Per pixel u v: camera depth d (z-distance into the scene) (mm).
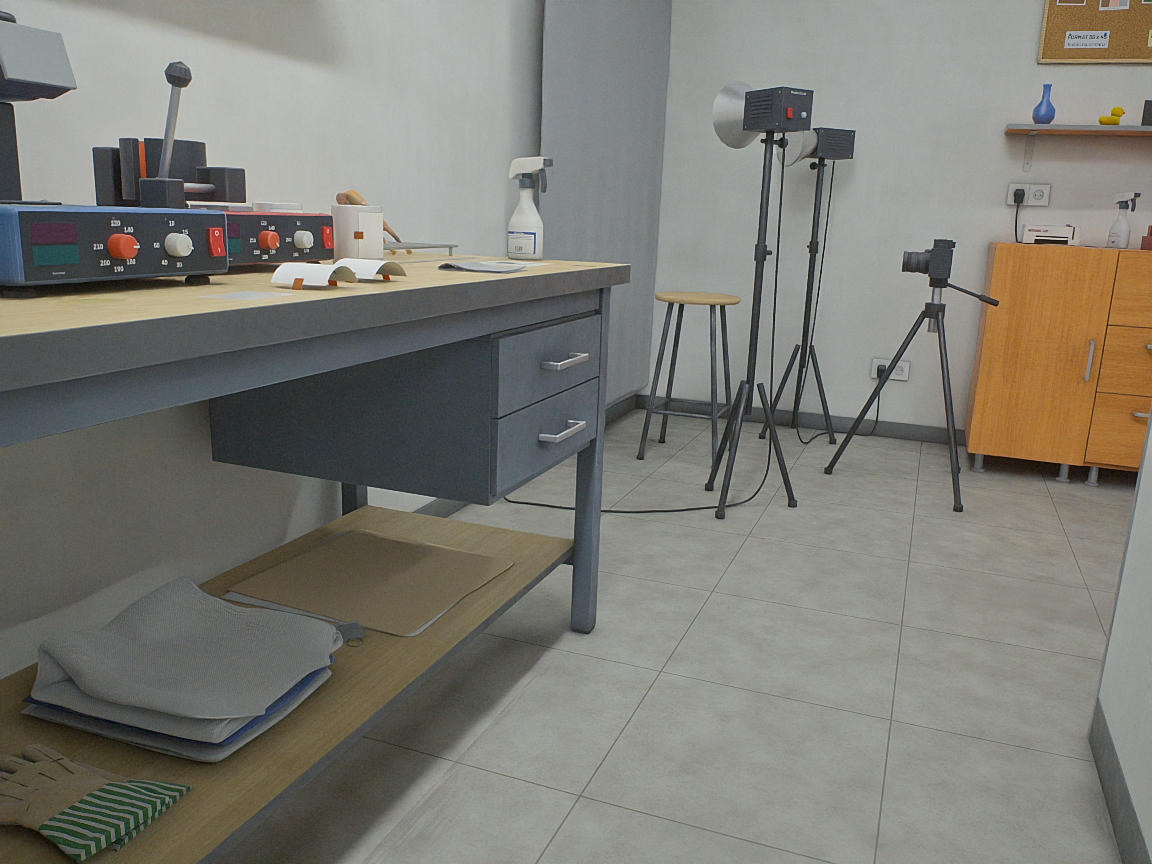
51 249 853
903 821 1405
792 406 4120
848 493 3133
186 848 995
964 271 3745
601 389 1878
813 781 1500
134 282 1052
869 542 2654
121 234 915
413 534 1998
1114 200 3498
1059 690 1828
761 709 1719
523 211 1848
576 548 1963
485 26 2597
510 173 1853
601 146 3292
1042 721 1709
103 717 1157
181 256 1004
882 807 1438
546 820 1378
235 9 1702
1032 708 1755
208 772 1132
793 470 3397
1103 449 3261
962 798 1467
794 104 2576
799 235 3952
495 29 2654
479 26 2565
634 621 2075
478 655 1887
